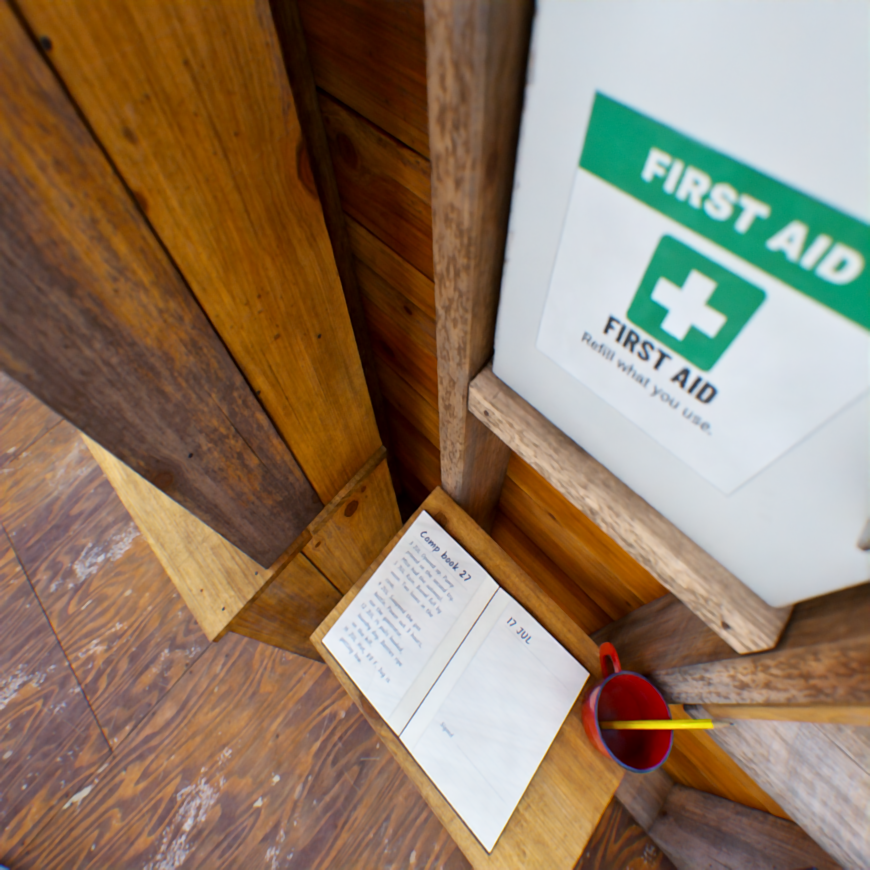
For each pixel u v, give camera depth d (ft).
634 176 0.726
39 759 4.727
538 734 1.831
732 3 0.524
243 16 0.990
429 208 1.842
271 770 4.570
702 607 1.202
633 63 0.634
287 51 1.749
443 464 2.104
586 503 1.333
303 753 4.615
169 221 1.101
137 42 0.878
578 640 2.004
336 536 2.944
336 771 4.535
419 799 4.402
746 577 1.109
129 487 2.715
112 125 0.917
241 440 1.731
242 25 0.998
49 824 4.489
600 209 0.806
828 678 0.986
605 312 0.939
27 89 0.798
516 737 1.831
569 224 0.875
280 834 4.350
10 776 4.678
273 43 1.066
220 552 2.518
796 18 0.494
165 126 0.988
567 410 1.249
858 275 0.587
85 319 1.074
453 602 2.060
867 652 0.858
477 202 0.929
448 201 0.979
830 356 0.670
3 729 4.863
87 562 5.576
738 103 0.575
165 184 1.050
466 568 2.120
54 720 4.870
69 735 4.803
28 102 0.808
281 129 1.193
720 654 1.331
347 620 2.054
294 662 4.973
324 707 4.776
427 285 2.219
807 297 0.646
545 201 0.886
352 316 2.936
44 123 0.838
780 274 0.654
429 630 2.017
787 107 0.542
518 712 1.867
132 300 1.134
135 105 0.928
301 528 2.505
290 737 4.680
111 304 1.101
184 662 5.037
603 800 1.765
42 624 5.297
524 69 0.813
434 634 2.009
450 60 0.762
